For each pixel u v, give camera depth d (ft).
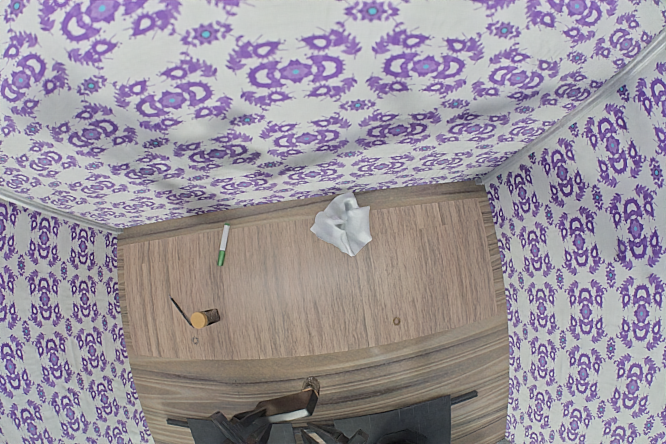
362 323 2.375
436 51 0.850
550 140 1.553
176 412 2.089
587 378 1.123
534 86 1.016
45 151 0.770
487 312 2.405
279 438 2.026
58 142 0.777
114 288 2.277
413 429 2.070
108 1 0.329
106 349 1.868
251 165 1.693
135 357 2.193
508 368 2.275
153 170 1.432
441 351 2.327
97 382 1.542
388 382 2.261
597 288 1.189
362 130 1.462
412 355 2.319
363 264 2.485
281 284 2.429
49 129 0.658
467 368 2.286
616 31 0.412
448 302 2.424
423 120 1.402
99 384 1.559
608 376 0.906
